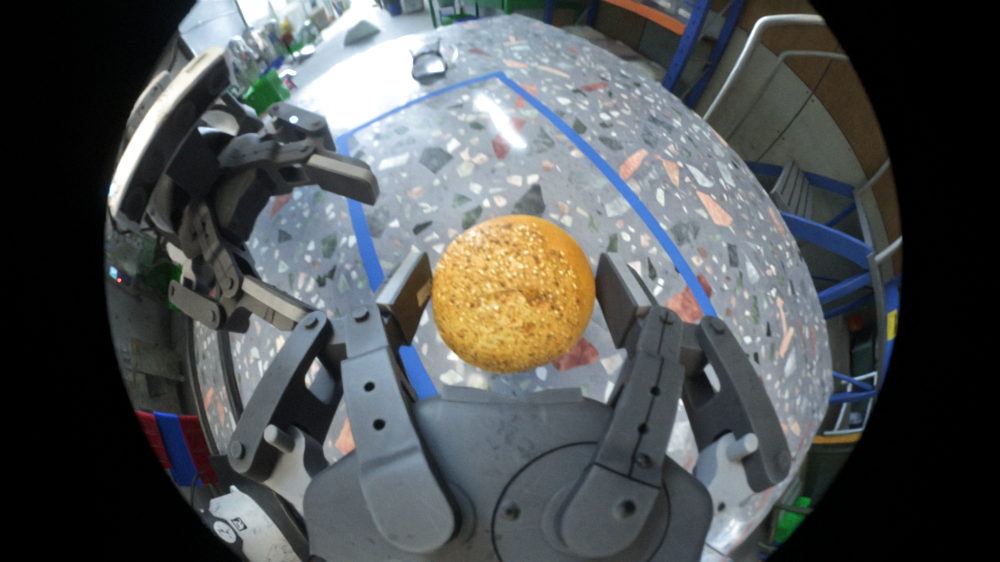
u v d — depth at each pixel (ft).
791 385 0.509
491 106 1.133
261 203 0.274
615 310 0.267
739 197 0.926
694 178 0.957
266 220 0.921
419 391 0.653
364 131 1.111
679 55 1.828
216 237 0.173
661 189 0.922
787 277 0.737
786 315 0.661
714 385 0.605
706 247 0.814
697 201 0.903
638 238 0.832
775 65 0.905
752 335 0.655
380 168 0.987
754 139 2.198
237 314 0.195
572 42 1.587
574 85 1.234
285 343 0.164
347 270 0.804
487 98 1.167
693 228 0.848
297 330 0.181
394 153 1.020
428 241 0.840
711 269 0.777
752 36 0.532
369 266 0.808
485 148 1.006
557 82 1.243
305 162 0.279
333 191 0.334
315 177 0.301
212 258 0.170
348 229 0.871
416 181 0.946
